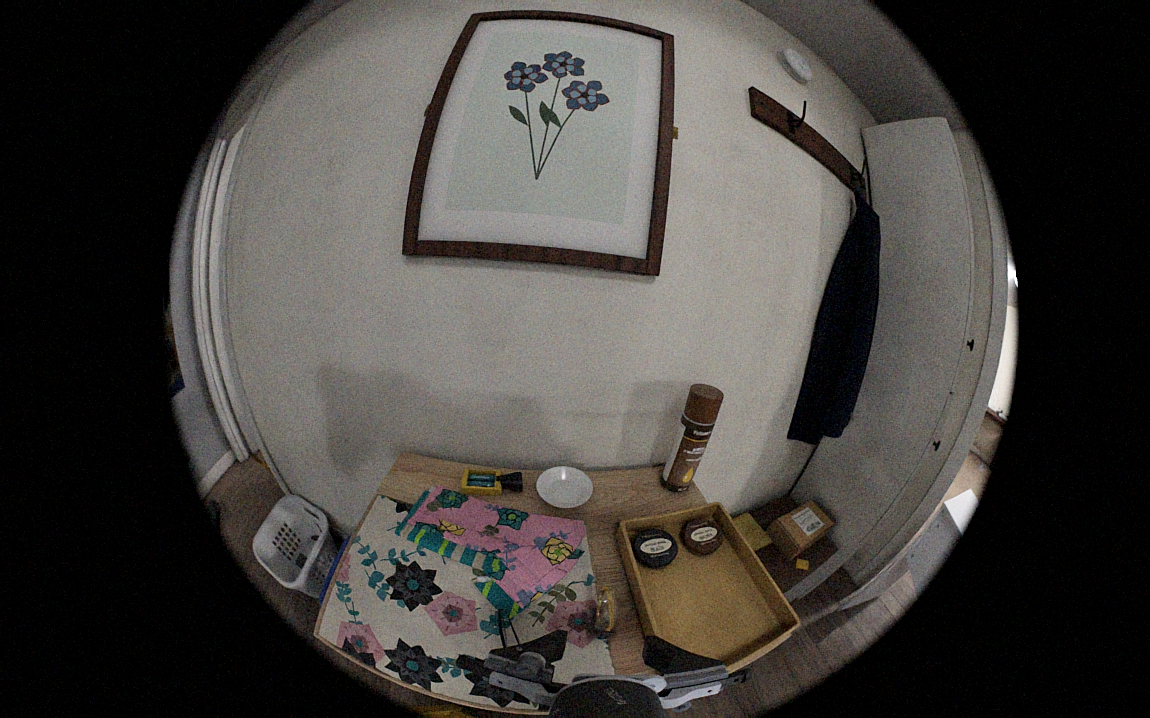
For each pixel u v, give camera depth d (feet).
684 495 1.437
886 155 1.100
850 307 1.608
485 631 0.462
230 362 0.853
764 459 2.093
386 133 0.986
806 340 1.792
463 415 1.490
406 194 1.128
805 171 1.424
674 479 1.443
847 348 1.550
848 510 1.400
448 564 0.752
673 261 1.450
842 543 1.225
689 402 1.390
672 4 0.917
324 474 1.438
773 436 2.017
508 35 0.904
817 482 2.037
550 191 1.238
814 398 1.898
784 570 1.283
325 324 1.189
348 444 1.411
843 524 1.367
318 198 0.971
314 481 1.438
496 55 0.947
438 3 0.649
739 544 0.910
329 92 0.698
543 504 1.301
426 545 0.798
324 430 1.346
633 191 1.297
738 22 0.976
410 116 0.991
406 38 0.738
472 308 1.349
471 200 1.185
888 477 1.059
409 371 1.370
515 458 1.620
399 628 0.295
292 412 1.246
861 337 1.413
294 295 1.077
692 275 1.488
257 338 1.017
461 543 0.868
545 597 0.708
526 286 1.366
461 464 1.481
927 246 0.882
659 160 1.234
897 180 1.073
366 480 1.514
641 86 1.131
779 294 1.627
